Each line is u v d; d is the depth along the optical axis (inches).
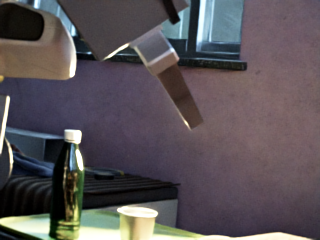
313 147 69.61
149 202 75.40
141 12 14.81
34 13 15.84
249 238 43.94
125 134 85.58
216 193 76.96
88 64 89.82
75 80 91.28
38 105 95.83
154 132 82.69
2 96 16.08
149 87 83.29
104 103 87.90
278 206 72.01
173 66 15.79
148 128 83.28
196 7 84.22
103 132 87.92
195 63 77.87
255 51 74.09
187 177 79.51
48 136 85.35
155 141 82.57
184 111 17.77
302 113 70.46
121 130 86.00
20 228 55.29
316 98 69.48
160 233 58.80
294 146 70.97
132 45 15.44
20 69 17.43
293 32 71.23
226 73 76.40
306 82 70.22
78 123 90.78
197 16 84.11
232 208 75.60
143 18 14.95
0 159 16.81
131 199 72.52
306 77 70.23
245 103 74.79
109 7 14.35
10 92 99.76
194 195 78.85
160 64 15.20
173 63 15.35
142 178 80.42
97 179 76.00
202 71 78.44
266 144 73.07
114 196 70.25
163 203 77.50
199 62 77.53
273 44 72.71
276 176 72.24
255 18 74.14
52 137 84.52
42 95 95.34
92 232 56.60
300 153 70.52
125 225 49.30
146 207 75.03
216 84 77.21
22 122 97.93
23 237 52.92
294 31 71.15
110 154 87.10
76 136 52.84
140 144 84.03
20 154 74.89
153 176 82.67
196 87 78.93
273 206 72.39
